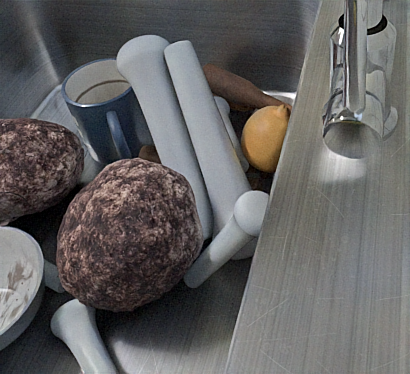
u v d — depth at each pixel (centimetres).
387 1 49.7
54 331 41.0
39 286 40.5
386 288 27.5
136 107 55.1
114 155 56.5
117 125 51.6
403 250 29.2
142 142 57.8
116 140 51.4
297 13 59.4
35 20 63.6
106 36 65.7
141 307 45.0
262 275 28.3
